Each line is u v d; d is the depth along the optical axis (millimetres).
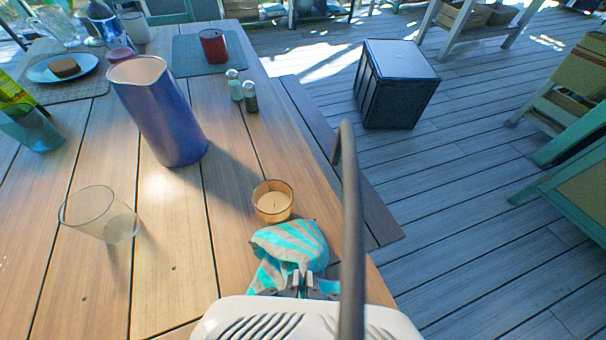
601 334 970
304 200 469
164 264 384
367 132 1711
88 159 517
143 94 373
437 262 1134
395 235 735
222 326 79
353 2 2835
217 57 770
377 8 3434
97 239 406
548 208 1350
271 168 519
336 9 2915
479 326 974
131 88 363
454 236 1222
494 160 1577
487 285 1076
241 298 93
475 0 2018
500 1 2605
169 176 495
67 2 3311
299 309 88
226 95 686
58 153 525
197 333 80
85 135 563
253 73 768
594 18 3480
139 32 844
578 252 1190
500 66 2426
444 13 2357
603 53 1193
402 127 1722
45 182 476
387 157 1561
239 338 80
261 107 655
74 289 356
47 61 739
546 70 2405
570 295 1061
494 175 1494
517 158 1607
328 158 930
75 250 393
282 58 2375
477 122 1828
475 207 1338
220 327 79
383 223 759
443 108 1929
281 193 417
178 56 815
